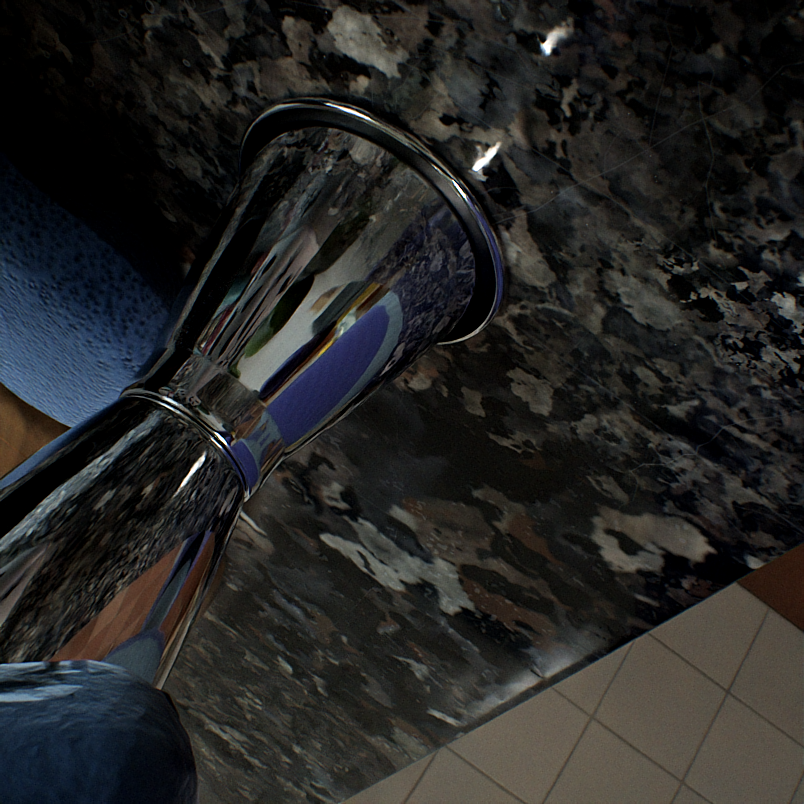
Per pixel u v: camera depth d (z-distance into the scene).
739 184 0.154
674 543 0.215
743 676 1.832
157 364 0.170
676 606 0.229
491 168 0.175
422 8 0.160
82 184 0.226
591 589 0.241
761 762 1.786
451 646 0.292
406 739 0.351
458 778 1.657
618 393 0.195
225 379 0.168
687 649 1.823
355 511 0.269
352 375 0.177
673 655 1.813
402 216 0.177
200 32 0.186
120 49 0.199
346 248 0.174
